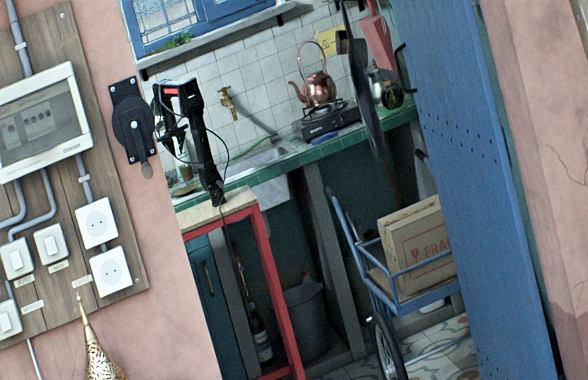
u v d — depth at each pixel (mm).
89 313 2883
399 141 5628
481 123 3349
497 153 3264
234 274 5271
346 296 5373
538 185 3129
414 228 4329
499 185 3335
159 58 5543
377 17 4483
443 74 3628
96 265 2824
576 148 3066
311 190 5292
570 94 3047
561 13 3019
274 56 5713
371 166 5869
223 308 5284
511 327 3644
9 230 2798
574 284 3105
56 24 2780
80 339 2886
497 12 3066
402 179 5794
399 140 5622
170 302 2917
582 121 3061
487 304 3887
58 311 2852
